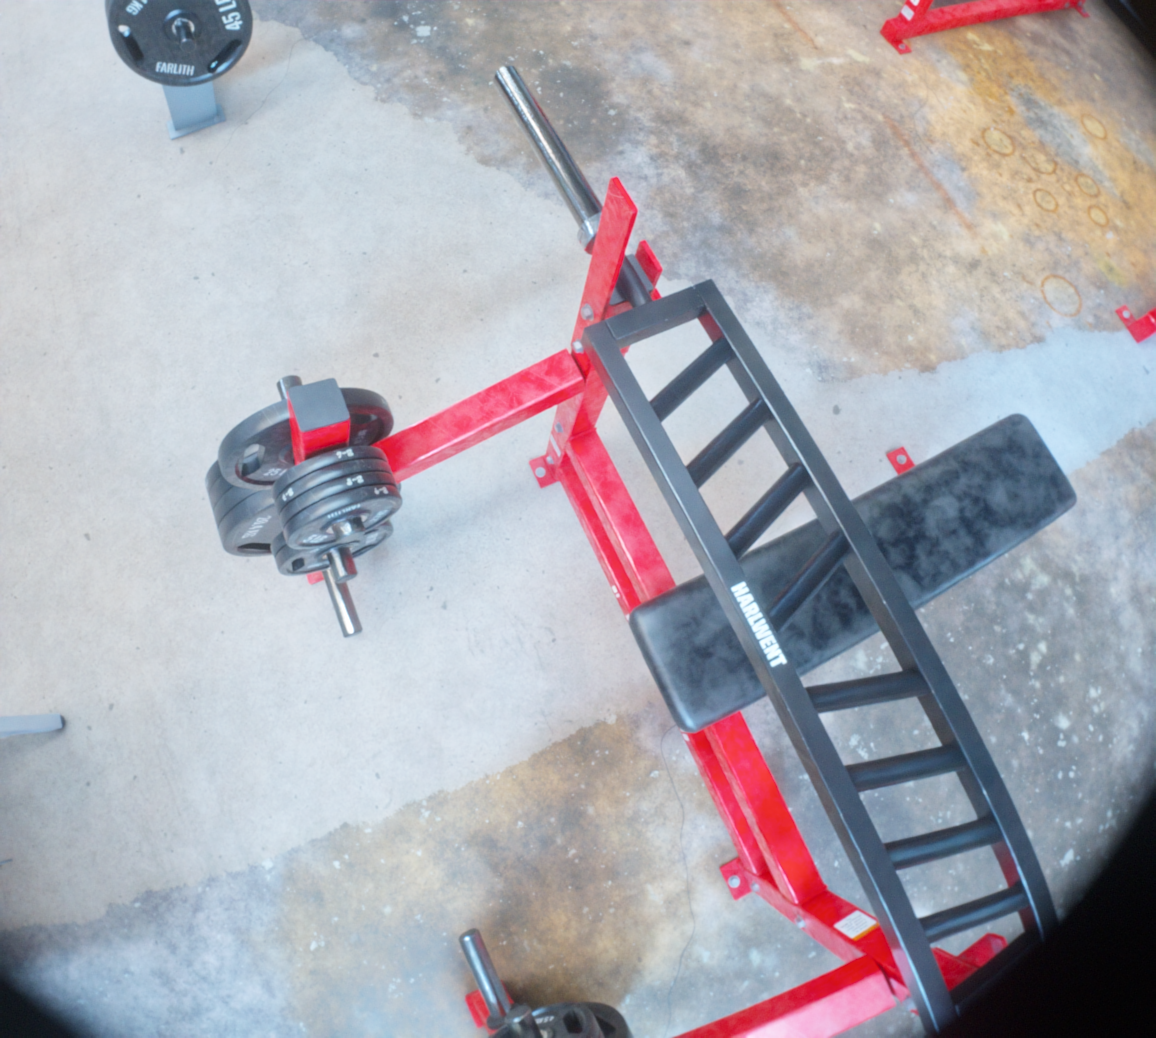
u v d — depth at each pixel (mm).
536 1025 1012
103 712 1653
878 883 678
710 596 1370
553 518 1869
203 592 1778
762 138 2410
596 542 1709
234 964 1441
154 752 1621
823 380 2043
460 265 2177
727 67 2549
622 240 851
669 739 1660
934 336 2110
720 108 2462
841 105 2492
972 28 2730
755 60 2571
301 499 974
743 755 1315
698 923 1497
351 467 996
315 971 1444
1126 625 1758
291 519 982
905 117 2482
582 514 1736
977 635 1756
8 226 2228
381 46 2559
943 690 758
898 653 803
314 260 2177
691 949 1474
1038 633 1755
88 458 1912
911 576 1386
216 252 2185
